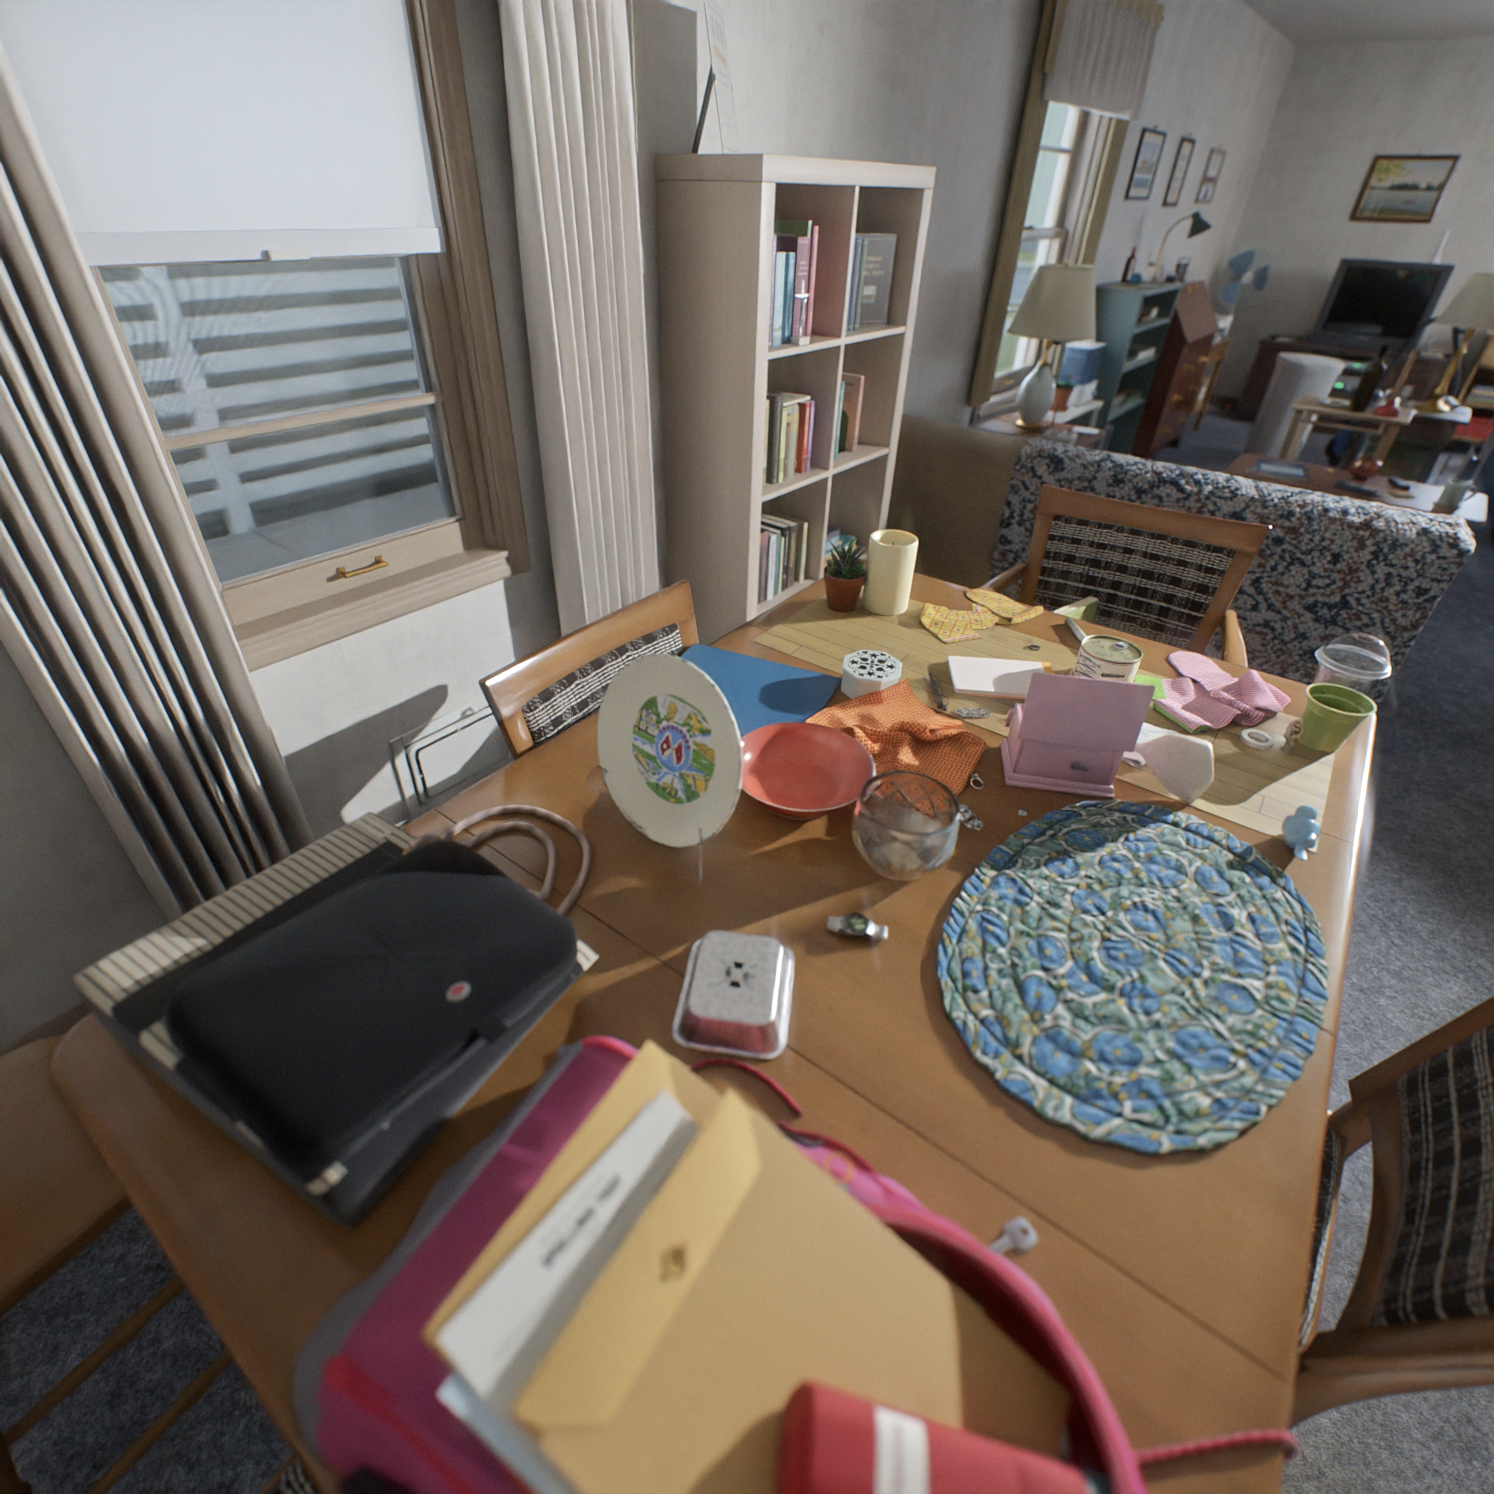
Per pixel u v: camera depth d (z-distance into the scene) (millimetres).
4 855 1376
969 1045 800
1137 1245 656
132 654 1283
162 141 1197
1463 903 2003
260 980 694
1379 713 2747
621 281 1757
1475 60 5167
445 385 1735
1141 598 1940
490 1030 708
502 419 1790
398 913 780
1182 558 1871
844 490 2771
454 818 1076
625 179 1683
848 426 2495
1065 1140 727
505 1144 642
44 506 1148
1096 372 4363
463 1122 729
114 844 1510
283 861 892
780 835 1063
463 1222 589
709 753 965
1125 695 1054
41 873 1432
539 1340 464
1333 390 5948
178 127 1205
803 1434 436
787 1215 545
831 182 1871
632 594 2161
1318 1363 787
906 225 2252
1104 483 2462
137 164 1185
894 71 2396
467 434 1822
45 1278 826
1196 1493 531
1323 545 2166
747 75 1974
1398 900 2007
